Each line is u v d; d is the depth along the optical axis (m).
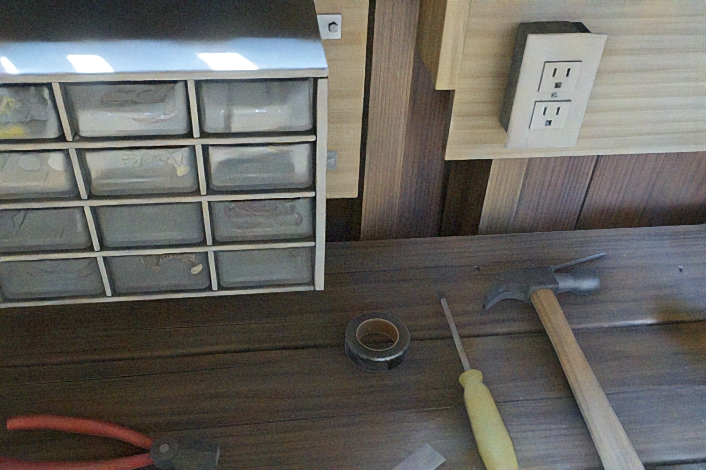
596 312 0.697
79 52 0.468
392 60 0.659
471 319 0.683
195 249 0.552
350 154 0.693
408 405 0.601
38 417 0.563
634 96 0.695
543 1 0.619
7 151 0.533
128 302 0.683
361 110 0.662
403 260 0.747
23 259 0.538
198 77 0.459
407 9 0.628
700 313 0.702
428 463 0.552
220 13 0.529
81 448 0.556
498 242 0.777
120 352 0.634
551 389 0.620
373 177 0.744
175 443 0.548
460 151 0.713
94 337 0.646
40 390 0.598
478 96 0.674
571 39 0.597
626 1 0.629
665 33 0.654
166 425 0.576
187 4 0.540
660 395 0.620
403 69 0.666
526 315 0.690
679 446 0.579
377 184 0.751
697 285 0.734
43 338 0.643
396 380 0.621
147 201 0.517
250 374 0.620
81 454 0.552
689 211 0.944
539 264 0.751
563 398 0.613
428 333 0.667
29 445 0.556
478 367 0.636
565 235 0.791
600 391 0.594
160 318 0.668
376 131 0.707
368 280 0.721
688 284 0.735
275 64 0.466
